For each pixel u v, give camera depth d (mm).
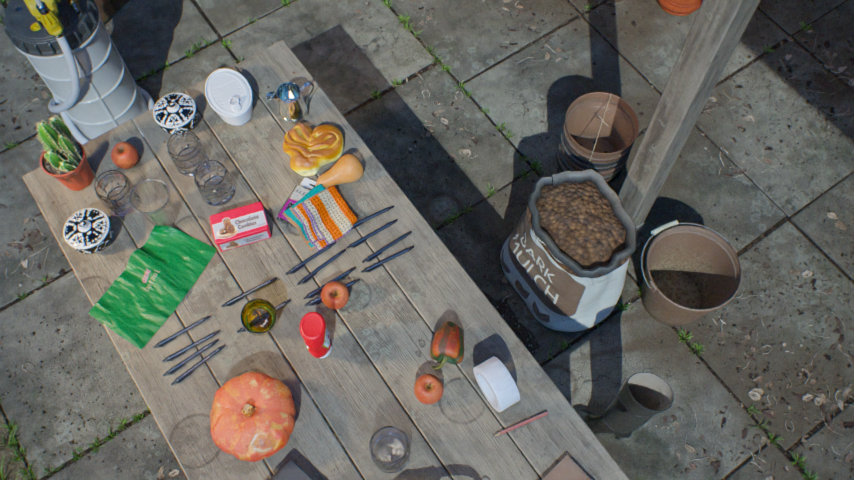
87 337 2592
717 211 2782
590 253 2213
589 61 3078
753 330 2584
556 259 2224
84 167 1881
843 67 3050
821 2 3203
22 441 2445
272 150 1984
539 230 2214
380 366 1735
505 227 2760
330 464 1642
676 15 3172
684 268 2650
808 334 2580
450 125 2950
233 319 1785
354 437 1667
